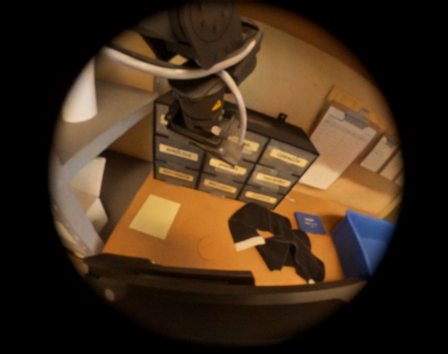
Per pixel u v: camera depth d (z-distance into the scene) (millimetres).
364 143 488
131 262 72
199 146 264
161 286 50
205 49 110
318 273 400
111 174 517
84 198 349
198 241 386
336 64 371
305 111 470
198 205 465
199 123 204
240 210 479
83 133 230
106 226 391
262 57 386
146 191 445
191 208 450
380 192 664
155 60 106
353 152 515
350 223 441
